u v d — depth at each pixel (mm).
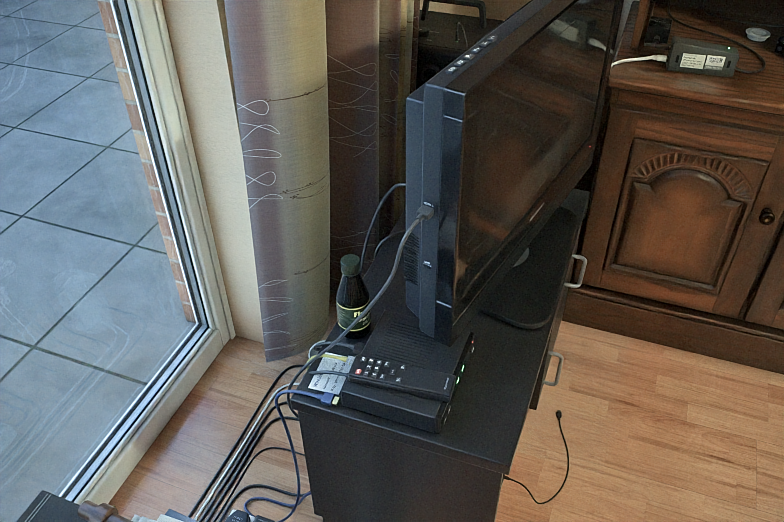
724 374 1802
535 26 1044
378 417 1168
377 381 1147
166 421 1705
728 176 1524
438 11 2047
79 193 2452
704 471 1590
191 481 1593
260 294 1681
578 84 1310
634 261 1749
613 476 1586
